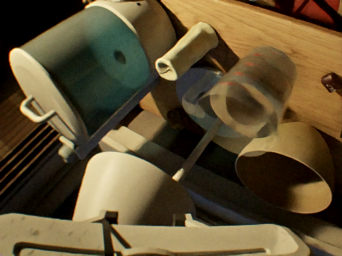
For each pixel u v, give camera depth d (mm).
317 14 745
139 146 673
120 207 330
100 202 328
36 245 112
